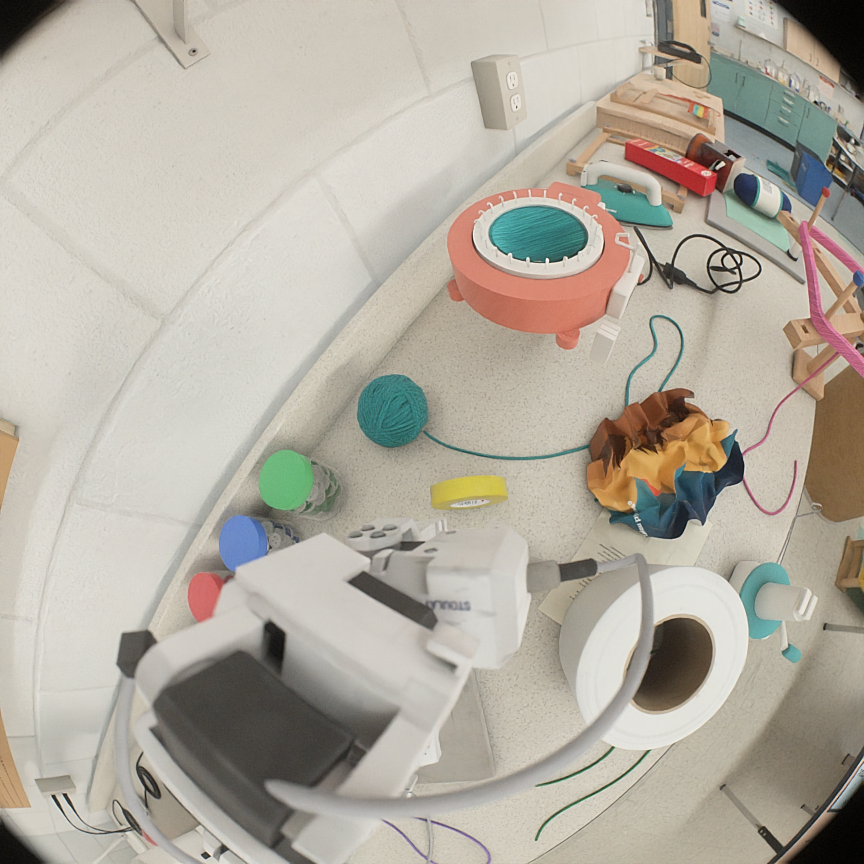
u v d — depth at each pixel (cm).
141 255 17.9
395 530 12.4
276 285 29.8
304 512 35.5
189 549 34.2
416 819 22.8
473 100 31.3
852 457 42.5
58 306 14.0
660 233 39.3
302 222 27.7
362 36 16.5
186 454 31.0
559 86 40.3
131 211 15.1
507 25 23.1
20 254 9.3
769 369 28.2
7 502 14.3
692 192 40.2
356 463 40.6
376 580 9.1
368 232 34.8
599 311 25.6
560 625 28.3
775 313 29.4
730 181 34.1
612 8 27.3
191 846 15.0
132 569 29.8
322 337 38.8
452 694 5.4
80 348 17.1
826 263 15.4
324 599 7.2
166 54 8.0
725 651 14.7
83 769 23.6
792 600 13.7
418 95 26.0
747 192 31.0
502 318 28.1
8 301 10.0
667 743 13.5
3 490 12.3
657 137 46.6
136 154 12.6
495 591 8.3
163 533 32.3
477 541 10.7
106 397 20.9
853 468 42.3
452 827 21.4
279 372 36.4
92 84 5.7
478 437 37.4
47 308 13.3
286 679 6.4
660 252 38.2
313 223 28.7
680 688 16.3
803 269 27.6
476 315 42.9
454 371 41.0
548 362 37.9
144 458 26.7
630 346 35.4
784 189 102.2
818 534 60.7
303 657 6.1
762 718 45.3
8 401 12.7
